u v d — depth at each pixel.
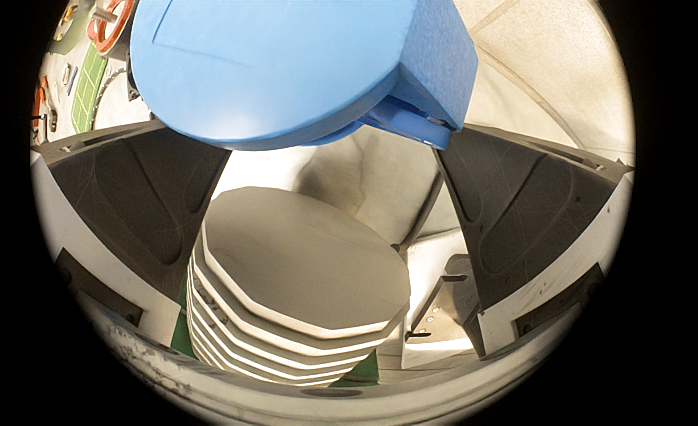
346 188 0.169
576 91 0.155
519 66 0.216
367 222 0.171
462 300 0.151
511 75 0.250
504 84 0.154
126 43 0.136
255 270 0.061
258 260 0.067
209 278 0.054
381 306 0.065
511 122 0.156
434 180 0.165
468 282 0.149
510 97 0.154
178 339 0.074
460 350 0.168
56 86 0.188
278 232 0.091
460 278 0.154
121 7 0.121
